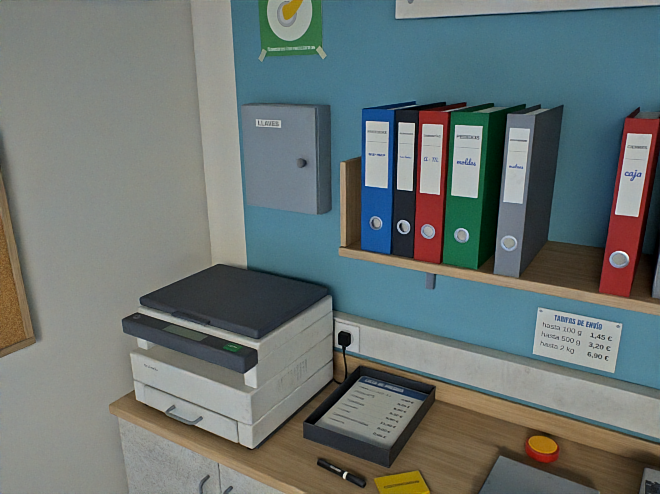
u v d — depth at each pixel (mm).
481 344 1516
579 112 1233
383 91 1461
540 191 1163
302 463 1372
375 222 1283
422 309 1583
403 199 1199
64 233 1472
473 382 1505
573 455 1390
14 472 1458
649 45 1133
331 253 1695
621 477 1314
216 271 1735
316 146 1528
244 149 1657
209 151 1839
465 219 1139
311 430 1444
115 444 1733
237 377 1423
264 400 1405
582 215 1290
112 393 1692
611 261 1009
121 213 1616
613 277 1016
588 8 1153
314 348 1580
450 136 1107
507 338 1472
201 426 1473
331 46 1503
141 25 1573
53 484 1565
